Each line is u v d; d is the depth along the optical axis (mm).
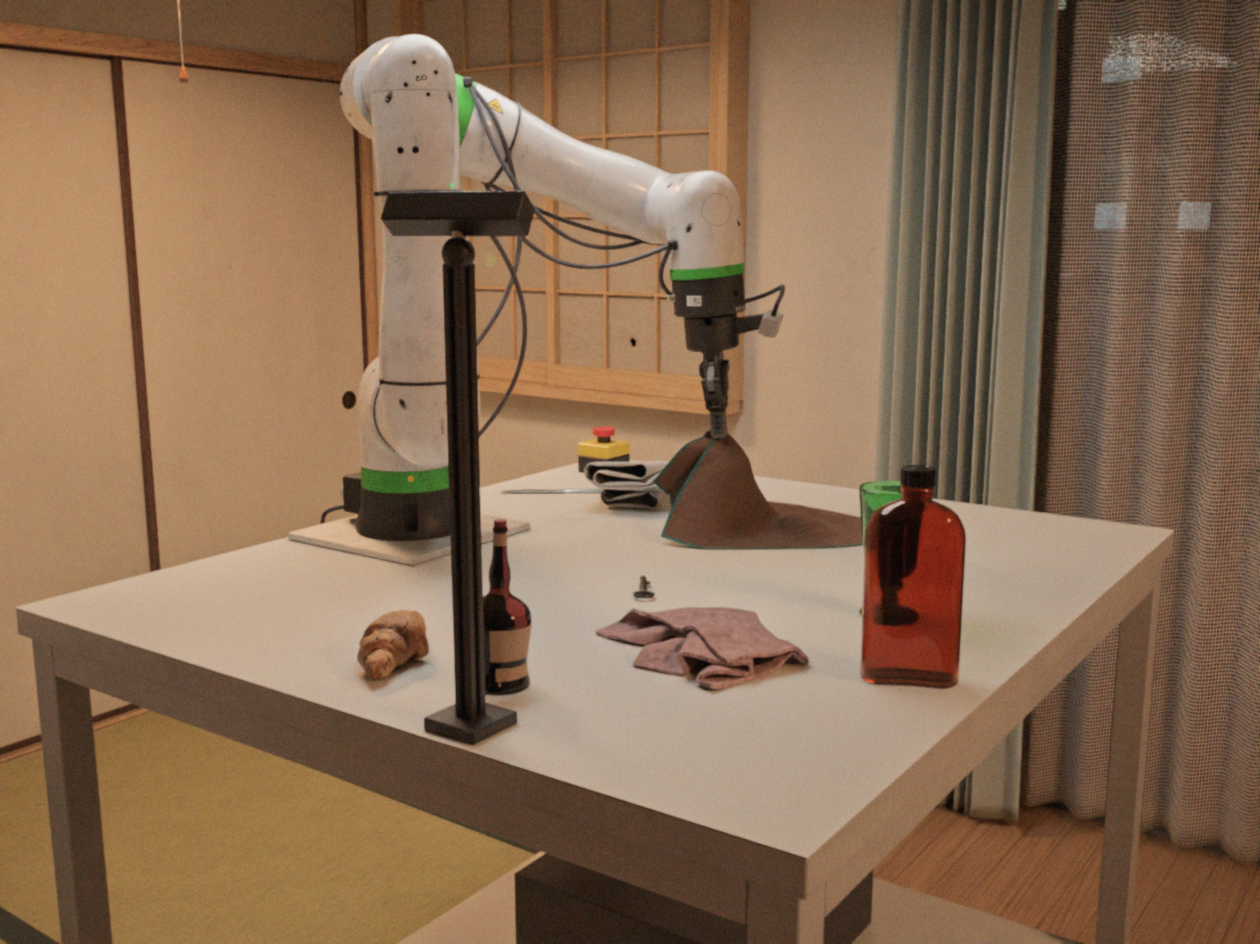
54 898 2571
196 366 3560
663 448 3472
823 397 3151
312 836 2829
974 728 1161
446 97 1486
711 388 1721
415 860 2721
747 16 3095
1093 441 2733
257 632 1373
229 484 3696
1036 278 2659
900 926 2040
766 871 906
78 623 1405
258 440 3762
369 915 2506
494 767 1050
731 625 1281
